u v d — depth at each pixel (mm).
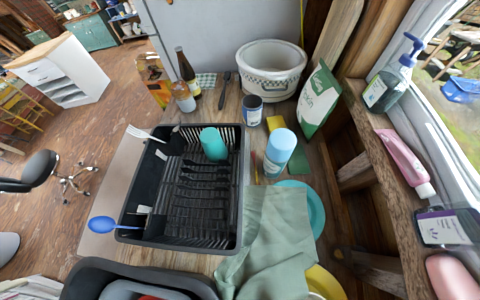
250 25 600
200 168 486
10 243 1048
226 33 633
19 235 1150
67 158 1626
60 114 2100
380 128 307
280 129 328
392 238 362
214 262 367
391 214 249
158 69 1362
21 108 1613
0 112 1771
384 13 246
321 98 368
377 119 321
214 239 379
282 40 608
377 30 279
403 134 282
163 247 295
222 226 395
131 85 2285
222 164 472
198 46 687
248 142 545
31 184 937
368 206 474
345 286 317
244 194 445
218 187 405
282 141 312
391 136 276
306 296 263
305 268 313
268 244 366
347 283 319
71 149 1695
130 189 364
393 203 247
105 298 238
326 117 419
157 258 375
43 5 2502
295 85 581
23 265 1015
